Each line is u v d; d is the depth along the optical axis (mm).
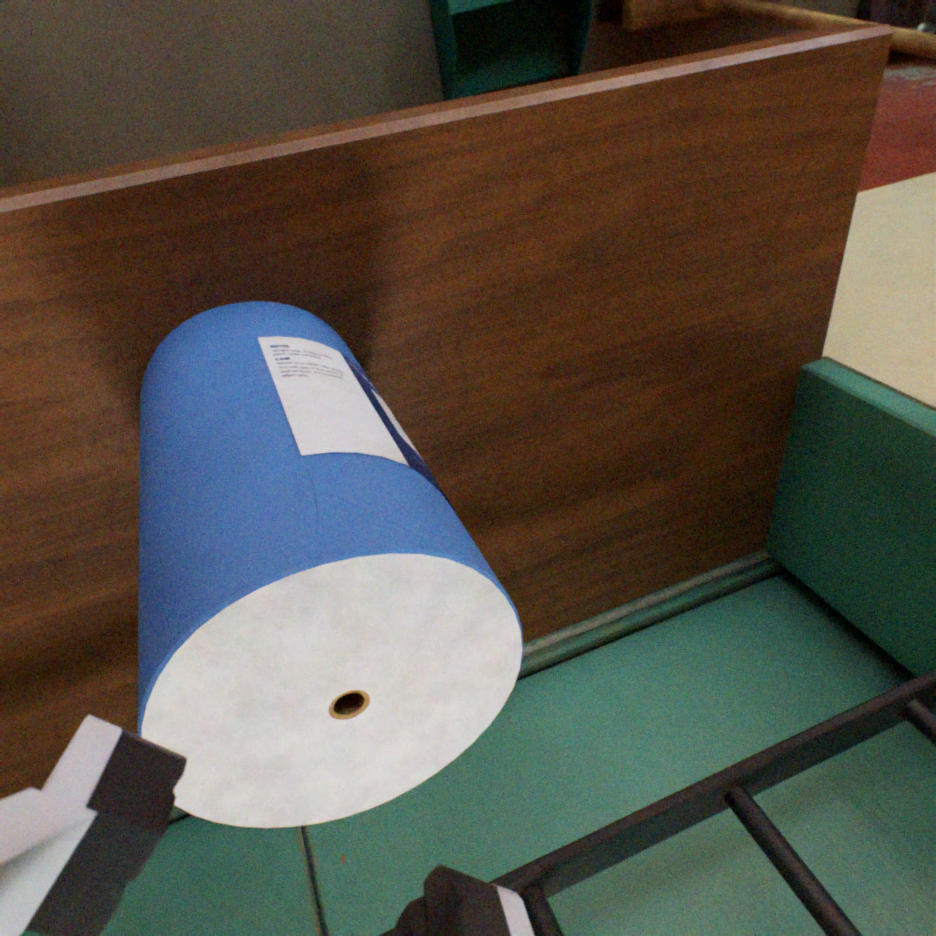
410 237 332
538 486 451
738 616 561
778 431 511
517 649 209
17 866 68
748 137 371
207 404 240
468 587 186
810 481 509
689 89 344
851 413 453
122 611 383
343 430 220
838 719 326
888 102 1129
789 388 490
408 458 227
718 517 539
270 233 307
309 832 458
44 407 311
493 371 390
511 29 1118
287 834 459
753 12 1006
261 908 423
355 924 410
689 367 444
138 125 1005
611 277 386
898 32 826
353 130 301
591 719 501
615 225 369
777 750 318
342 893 425
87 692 404
